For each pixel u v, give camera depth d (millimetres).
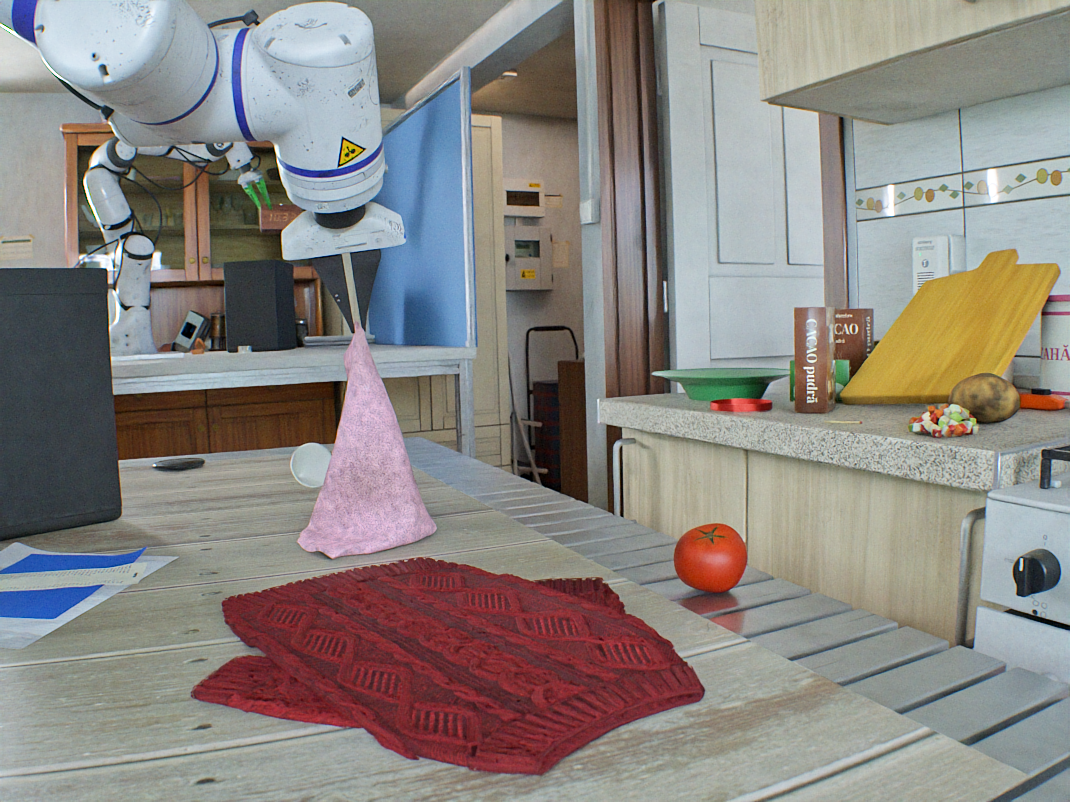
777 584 729
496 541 911
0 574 771
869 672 535
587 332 2509
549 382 4349
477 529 968
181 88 578
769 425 940
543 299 4627
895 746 426
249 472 1393
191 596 725
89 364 994
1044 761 392
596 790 405
